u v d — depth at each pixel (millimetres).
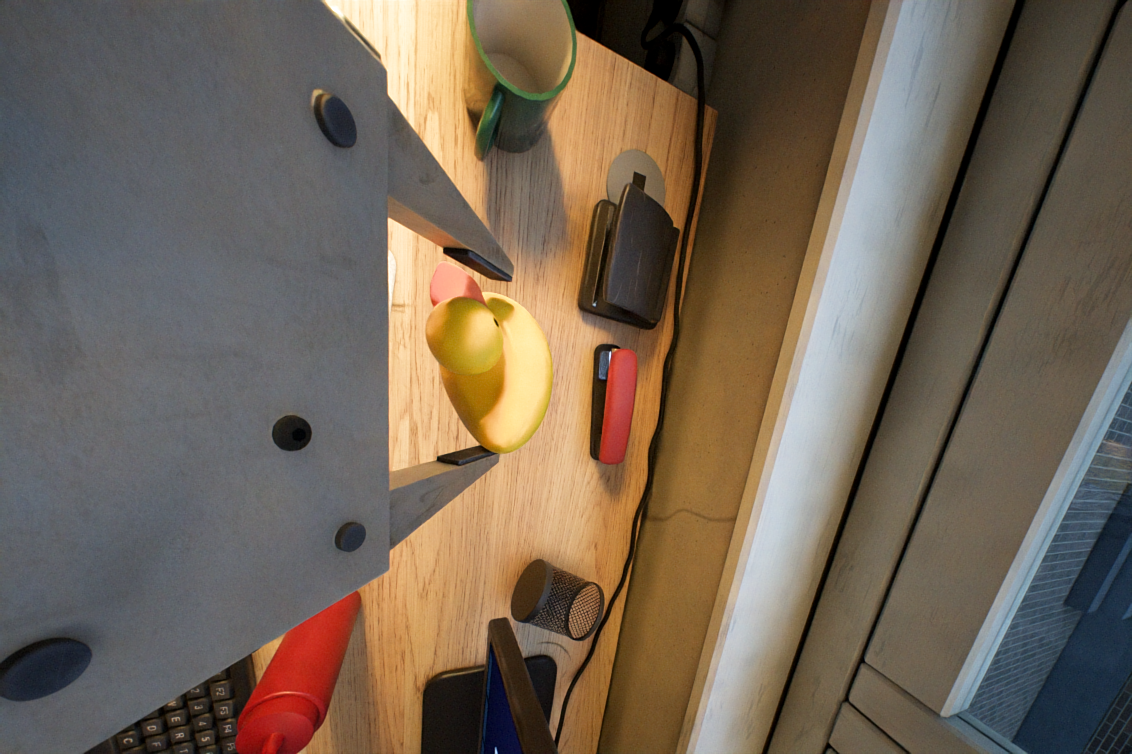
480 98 309
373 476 79
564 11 281
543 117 318
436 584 471
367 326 70
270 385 56
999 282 305
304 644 329
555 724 622
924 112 295
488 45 328
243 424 54
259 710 273
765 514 362
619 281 378
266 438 57
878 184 299
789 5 385
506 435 157
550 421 466
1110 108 257
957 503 324
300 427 60
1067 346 270
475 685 524
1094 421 263
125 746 373
